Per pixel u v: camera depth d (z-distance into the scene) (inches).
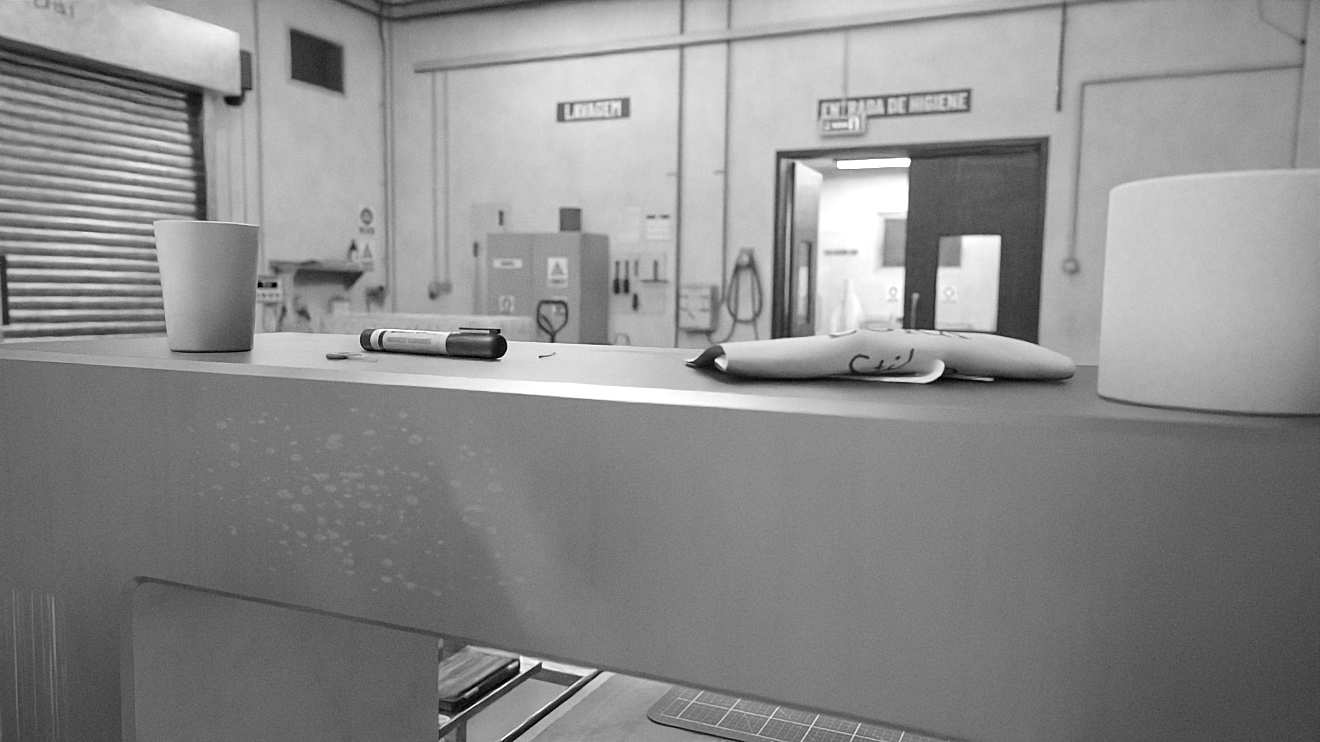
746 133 287.03
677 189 296.15
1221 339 16.43
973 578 16.57
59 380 26.31
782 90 281.44
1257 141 233.81
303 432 22.78
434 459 21.23
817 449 17.55
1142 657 15.57
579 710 44.88
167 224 26.87
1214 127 237.24
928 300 274.65
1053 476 15.90
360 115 327.06
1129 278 17.77
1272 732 14.90
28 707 27.98
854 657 17.57
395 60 338.58
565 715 44.33
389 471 21.78
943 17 261.01
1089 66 247.55
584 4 306.11
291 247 301.93
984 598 16.52
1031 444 16.01
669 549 18.97
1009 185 263.32
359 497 22.21
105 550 26.07
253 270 28.27
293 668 31.63
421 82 334.72
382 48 335.42
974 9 255.73
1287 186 15.87
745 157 287.74
